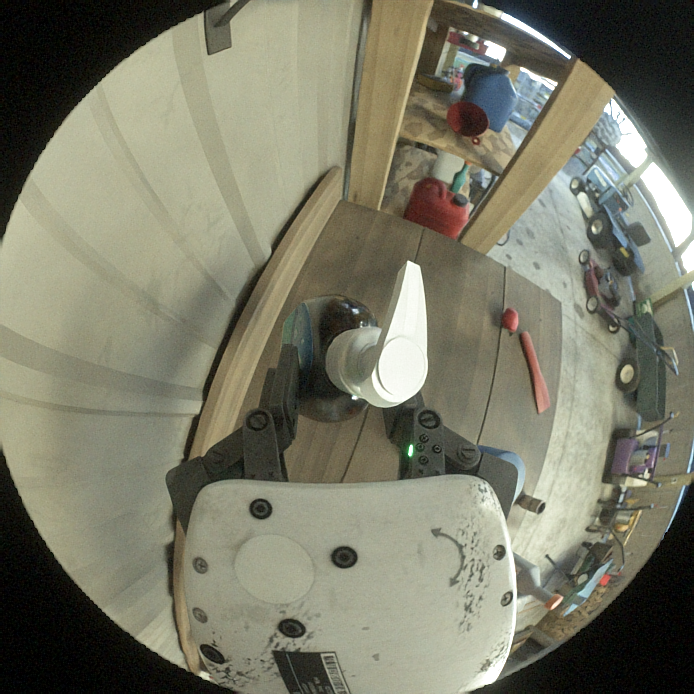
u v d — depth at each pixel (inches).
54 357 2.45
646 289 62.19
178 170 4.75
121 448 5.58
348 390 3.89
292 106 7.70
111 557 3.02
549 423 15.36
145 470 7.10
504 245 65.00
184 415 9.73
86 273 3.17
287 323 7.57
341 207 18.42
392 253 17.60
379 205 23.72
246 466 2.80
